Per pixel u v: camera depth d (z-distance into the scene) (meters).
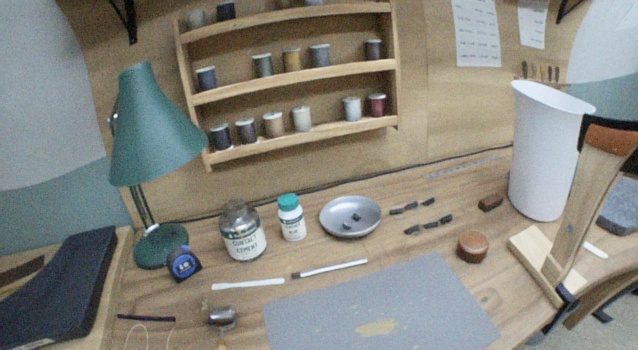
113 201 0.733
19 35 0.463
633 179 0.661
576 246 0.356
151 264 0.619
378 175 0.870
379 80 0.757
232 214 0.586
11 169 0.576
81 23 0.464
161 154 0.287
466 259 0.549
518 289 0.460
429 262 0.569
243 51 0.640
